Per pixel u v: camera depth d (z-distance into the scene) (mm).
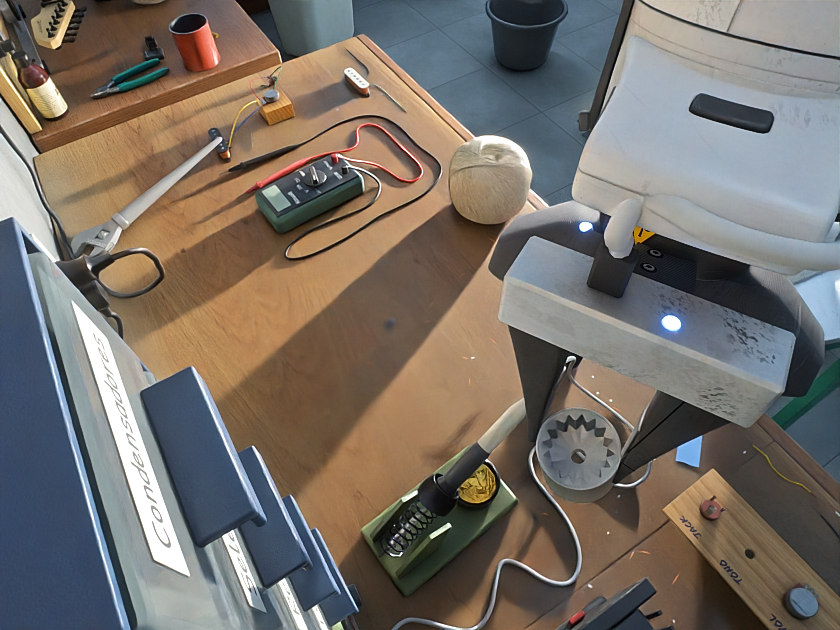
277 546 193
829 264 135
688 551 567
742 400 174
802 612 482
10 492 97
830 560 556
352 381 692
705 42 162
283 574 188
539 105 2410
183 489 143
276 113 968
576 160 2208
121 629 85
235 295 774
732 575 512
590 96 2432
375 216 846
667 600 543
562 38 2692
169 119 1001
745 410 176
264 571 189
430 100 999
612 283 180
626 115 157
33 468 100
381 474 626
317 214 842
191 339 736
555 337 200
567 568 564
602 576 558
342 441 649
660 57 172
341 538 589
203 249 824
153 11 1261
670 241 209
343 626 462
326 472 630
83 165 942
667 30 171
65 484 98
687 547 570
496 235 815
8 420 105
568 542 578
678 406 264
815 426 1563
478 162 759
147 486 122
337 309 754
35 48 1162
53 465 100
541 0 2519
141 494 116
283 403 679
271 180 889
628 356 187
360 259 801
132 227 855
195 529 137
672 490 602
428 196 865
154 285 735
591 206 161
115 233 830
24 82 978
